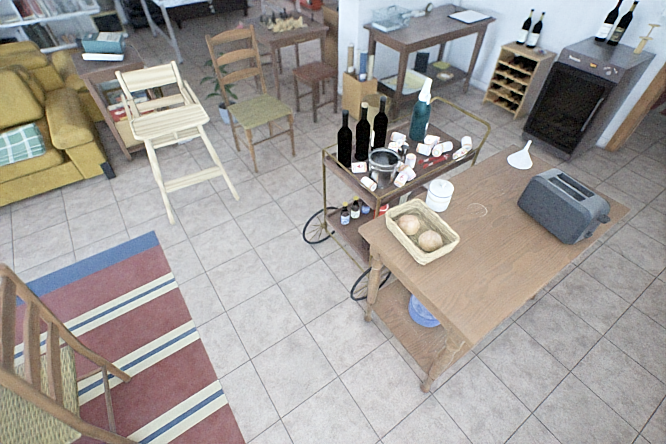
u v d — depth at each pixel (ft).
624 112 9.508
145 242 7.677
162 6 12.727
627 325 6.385
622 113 9.555
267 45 10.437
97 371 5.106
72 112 8.563
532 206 4.579
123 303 6.630
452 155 6.037
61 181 8.550
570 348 6.080
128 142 9.579
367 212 7.023
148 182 9.111
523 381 5.693
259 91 12.663
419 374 5.762
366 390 5.585
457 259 4.200
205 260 7.364
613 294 6.837
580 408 5.418
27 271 7.148
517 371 5.803
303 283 6.979
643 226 8.106
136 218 8.206
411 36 9.596
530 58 10.083
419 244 4.277
